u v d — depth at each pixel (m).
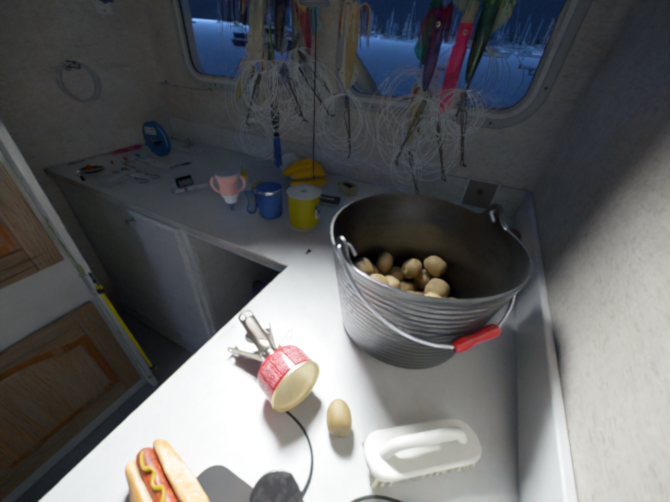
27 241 0.819
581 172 0.614
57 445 1.092
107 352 1.152
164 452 0.369
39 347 0.932
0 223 0.766
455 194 1.090
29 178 0.755
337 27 1.003
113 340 1.158
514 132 0.918
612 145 0.517
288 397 0.457
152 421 0.440
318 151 1.277
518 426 0.453
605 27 0.720
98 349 1.116
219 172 0.907
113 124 1.399
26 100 1.113
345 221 0.573
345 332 0.593
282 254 0.801
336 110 1.157
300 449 0.419
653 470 0.236
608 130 0.556
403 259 0.692
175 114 1.608
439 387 0.505
